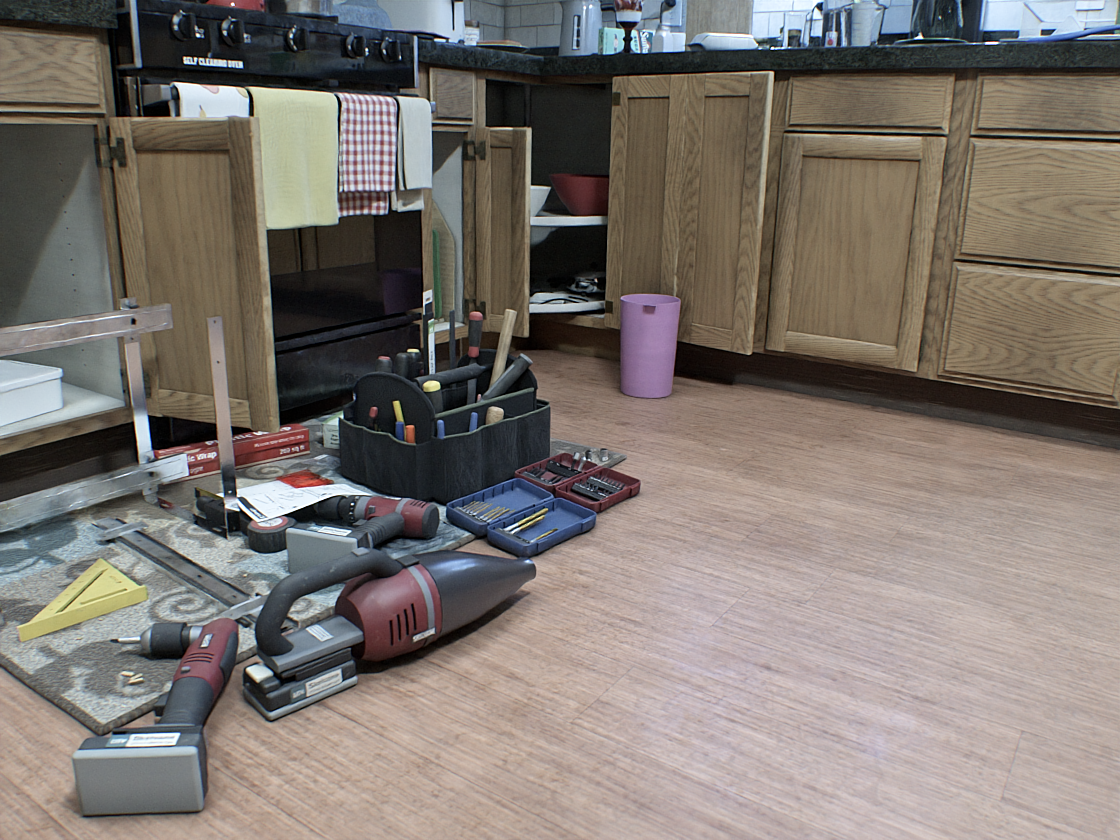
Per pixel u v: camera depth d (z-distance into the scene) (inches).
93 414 68.66
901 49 82.32
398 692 44.58
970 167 82.12
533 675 46.28
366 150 79.18
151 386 69.49
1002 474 76.22
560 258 139.17
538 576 56.88
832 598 54.72
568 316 112.31
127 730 36.75
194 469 70.49
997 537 63.69
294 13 80.74
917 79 82.78
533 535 62.25
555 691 44.96
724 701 44.36
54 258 73.53
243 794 37.23
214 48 68.21
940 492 71.96
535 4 131.61
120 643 45.91
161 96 62.83
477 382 77.85
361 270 85.08
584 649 48.77
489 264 100.87
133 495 67.22
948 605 54.02
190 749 35.37
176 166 63.45
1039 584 56.77
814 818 36.54
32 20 58.03
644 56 97.02
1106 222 76.65
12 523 58.14
